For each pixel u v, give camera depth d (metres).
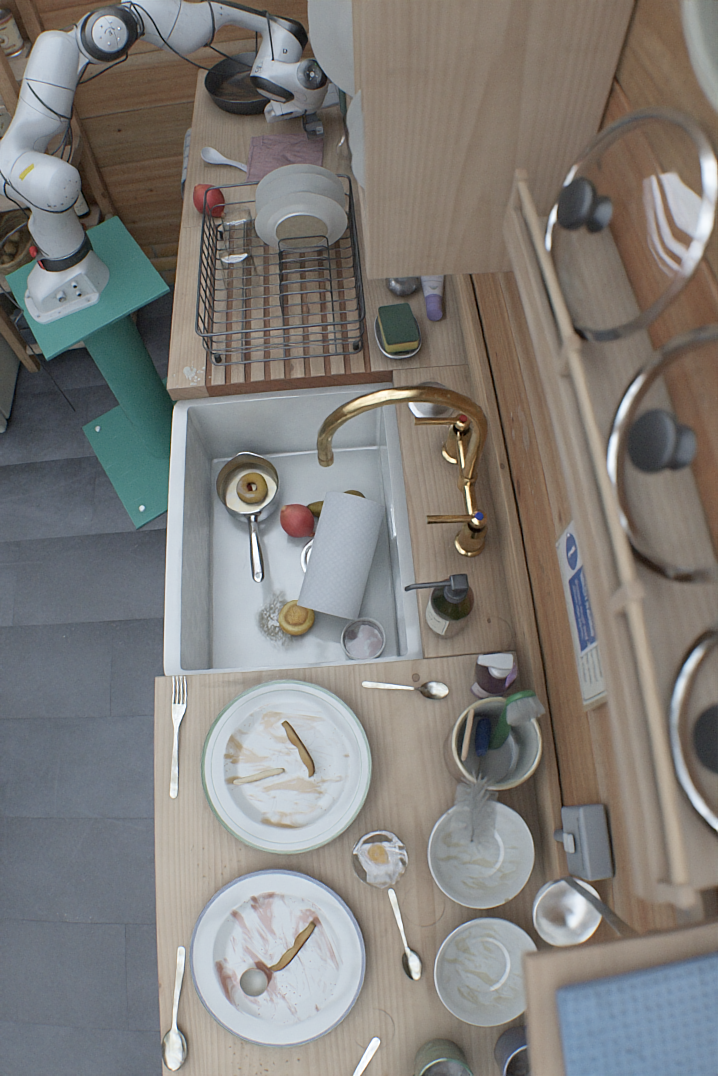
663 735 0.375
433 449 1.243
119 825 1.846
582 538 0.489
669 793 0.362
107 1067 1.573
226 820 0.972
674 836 0.352
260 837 0.962
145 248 2.430
